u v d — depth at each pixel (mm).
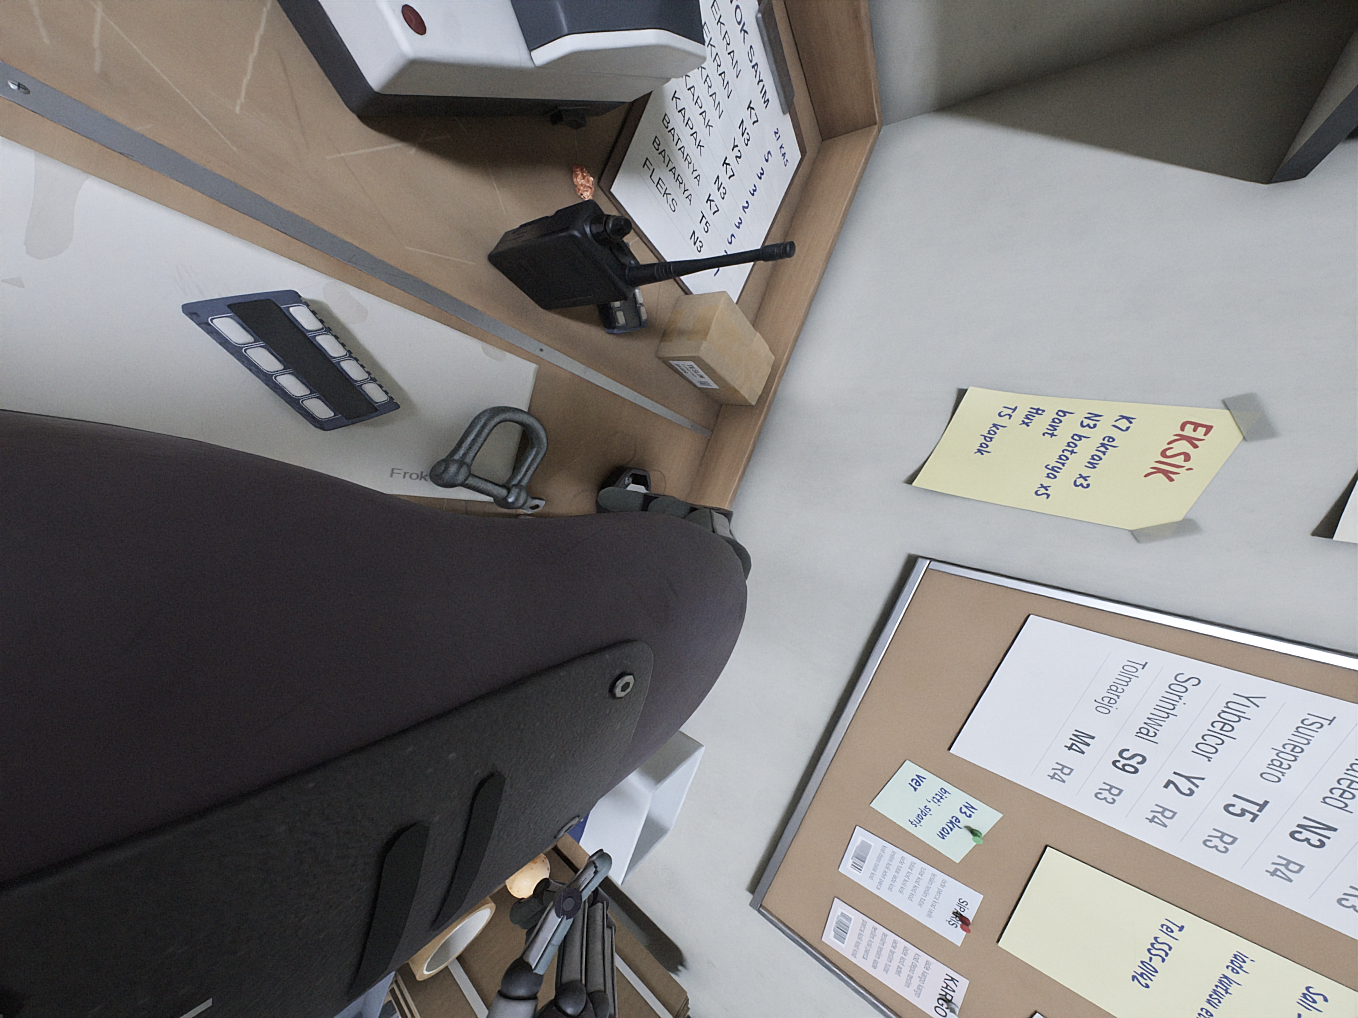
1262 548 316
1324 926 283
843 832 456
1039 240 405
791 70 422
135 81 155
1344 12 311
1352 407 298
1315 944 284
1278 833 295
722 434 561
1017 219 416
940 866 405
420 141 224
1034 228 408
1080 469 376
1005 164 425
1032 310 404
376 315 238
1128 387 363
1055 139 403
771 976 502
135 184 164
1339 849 281
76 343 167
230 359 200
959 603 411
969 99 446
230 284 191
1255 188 330
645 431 461
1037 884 363
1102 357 374
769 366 509
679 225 380
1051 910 357
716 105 360
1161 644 333
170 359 186
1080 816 353
